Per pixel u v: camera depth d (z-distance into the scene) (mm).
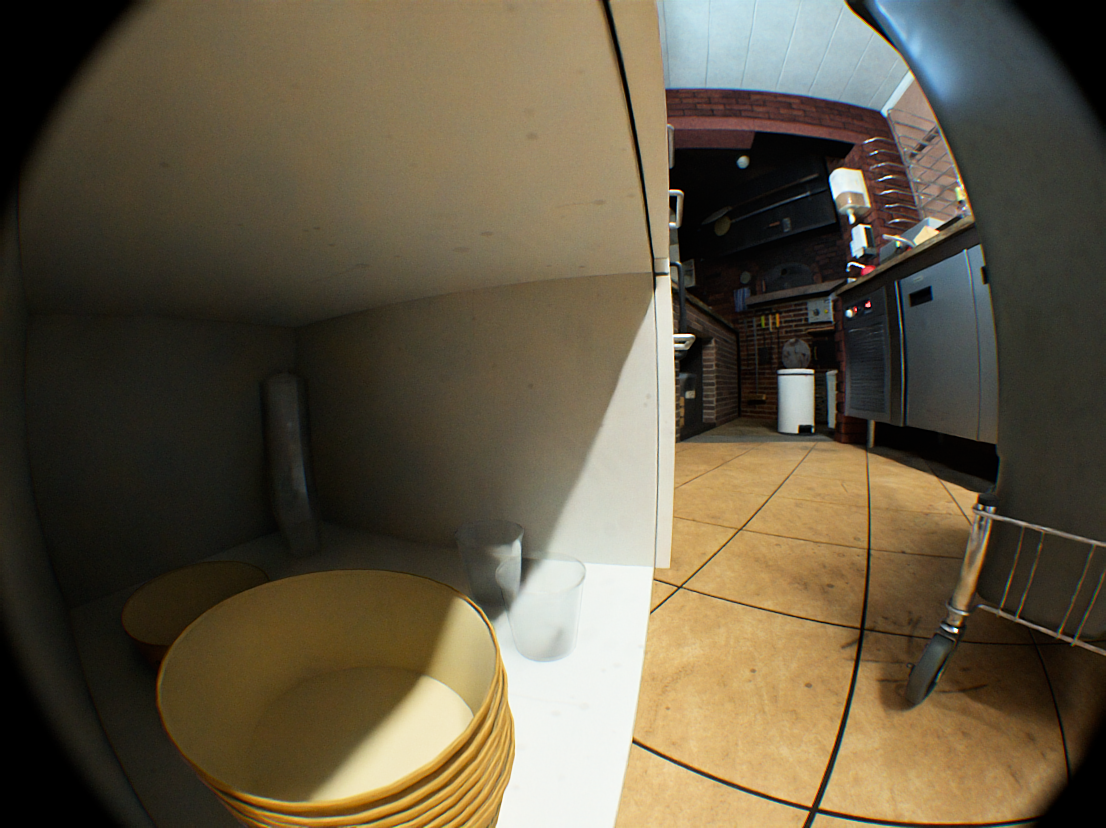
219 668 95
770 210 2696
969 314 713
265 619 135
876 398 1411
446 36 76
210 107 62
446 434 458
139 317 235
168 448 292
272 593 144
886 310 1294
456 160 160
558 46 87
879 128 1480
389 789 55
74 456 148
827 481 1103
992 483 759
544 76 104
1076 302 93
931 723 168
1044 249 114
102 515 181
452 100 112
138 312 225
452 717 139
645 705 317
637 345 393
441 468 464
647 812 183
